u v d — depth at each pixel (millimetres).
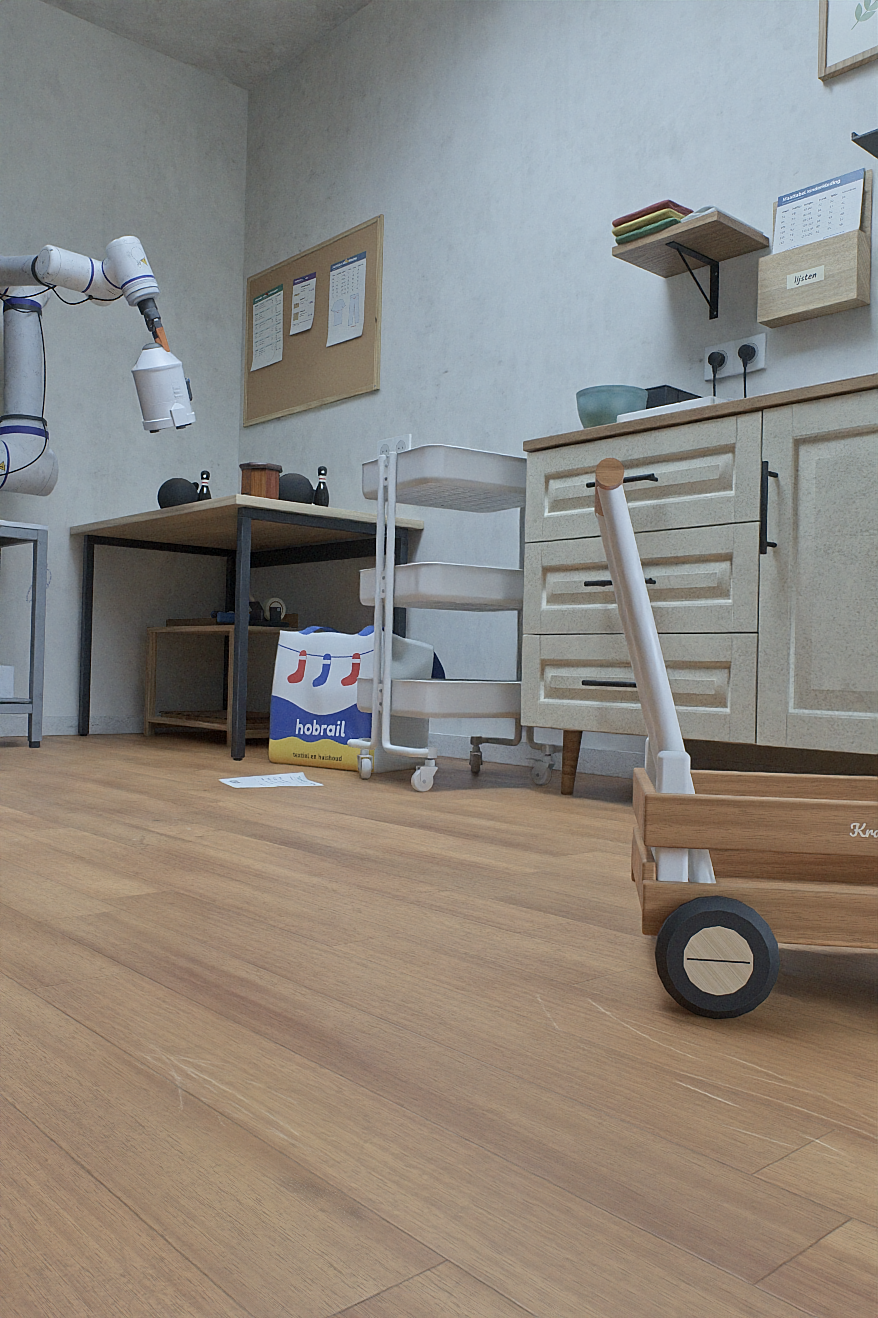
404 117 3583
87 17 3869
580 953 1067
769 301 2463
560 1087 725
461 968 1004
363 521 3291
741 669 1996
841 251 2334
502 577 2485
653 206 2501
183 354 4156
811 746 1887
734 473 2021
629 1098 709
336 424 3824
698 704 2074
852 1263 517
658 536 2147
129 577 4013
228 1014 858
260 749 3434
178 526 3527
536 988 947
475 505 2728
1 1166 594
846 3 2392
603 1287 492
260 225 4244
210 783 2456
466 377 3319
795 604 1926
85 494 3898
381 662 2804
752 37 2589
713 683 2042
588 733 2913
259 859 1531
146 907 1219
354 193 3781
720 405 2039
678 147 2743
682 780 916
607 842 1756
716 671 2044
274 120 4188
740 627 2000
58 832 1722
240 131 4320
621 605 1105
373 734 2518
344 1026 836
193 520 3365
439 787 2488
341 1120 664
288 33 3937
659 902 901
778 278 2447
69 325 3854
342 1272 499
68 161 3848
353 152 3792
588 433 2283
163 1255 509
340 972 982
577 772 2929
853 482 1843
